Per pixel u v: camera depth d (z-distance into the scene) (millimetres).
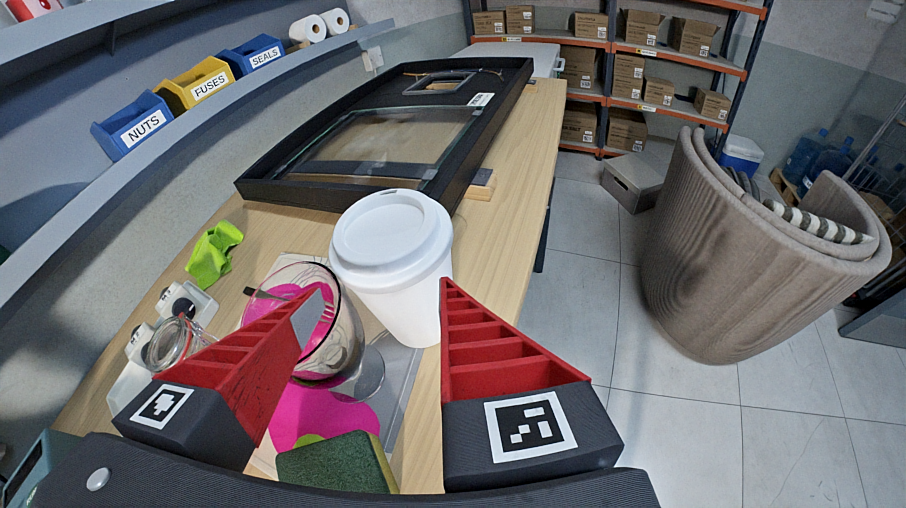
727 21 1090
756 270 545
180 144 434
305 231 433
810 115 1129
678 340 955
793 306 493
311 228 436
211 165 531
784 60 1028
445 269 214
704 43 1078
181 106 338
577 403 61
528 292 1346
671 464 711
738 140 1459
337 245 193
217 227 445
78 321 281
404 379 260
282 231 445
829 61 842
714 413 775
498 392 84
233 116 549
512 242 356
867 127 892
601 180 1818
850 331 677
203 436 56
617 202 1656
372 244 193
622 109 1894
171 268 445
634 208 1519
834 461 457
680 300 869
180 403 59
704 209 676
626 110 1879
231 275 395
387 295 193
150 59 315
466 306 130
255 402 85
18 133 160
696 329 831
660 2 1237
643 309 1169
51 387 226
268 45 459
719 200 606
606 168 1638
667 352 1007
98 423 221
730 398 788
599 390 982
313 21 539
